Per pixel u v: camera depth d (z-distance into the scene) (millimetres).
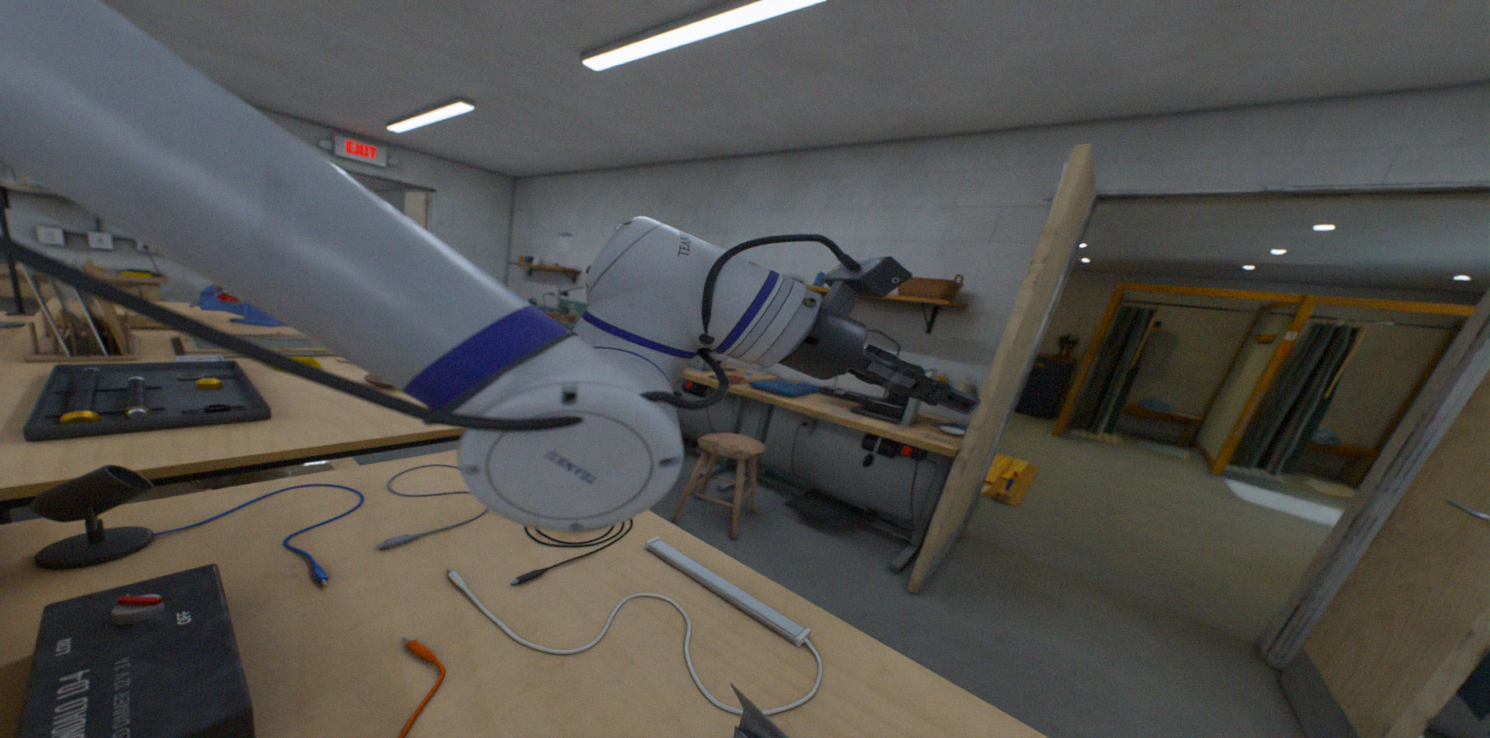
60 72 162
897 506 2410
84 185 172
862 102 1903
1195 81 1454
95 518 523
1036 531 2478
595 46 1724
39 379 945
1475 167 1303
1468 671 1017
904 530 2293
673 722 414
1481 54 1177
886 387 351
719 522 2136
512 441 200
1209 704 1411
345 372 1284
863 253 2417
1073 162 1372
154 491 1172
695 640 513
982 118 1908
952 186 2132
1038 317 1750
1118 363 4579
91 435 734
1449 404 1359
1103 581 2052
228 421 847
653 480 217
